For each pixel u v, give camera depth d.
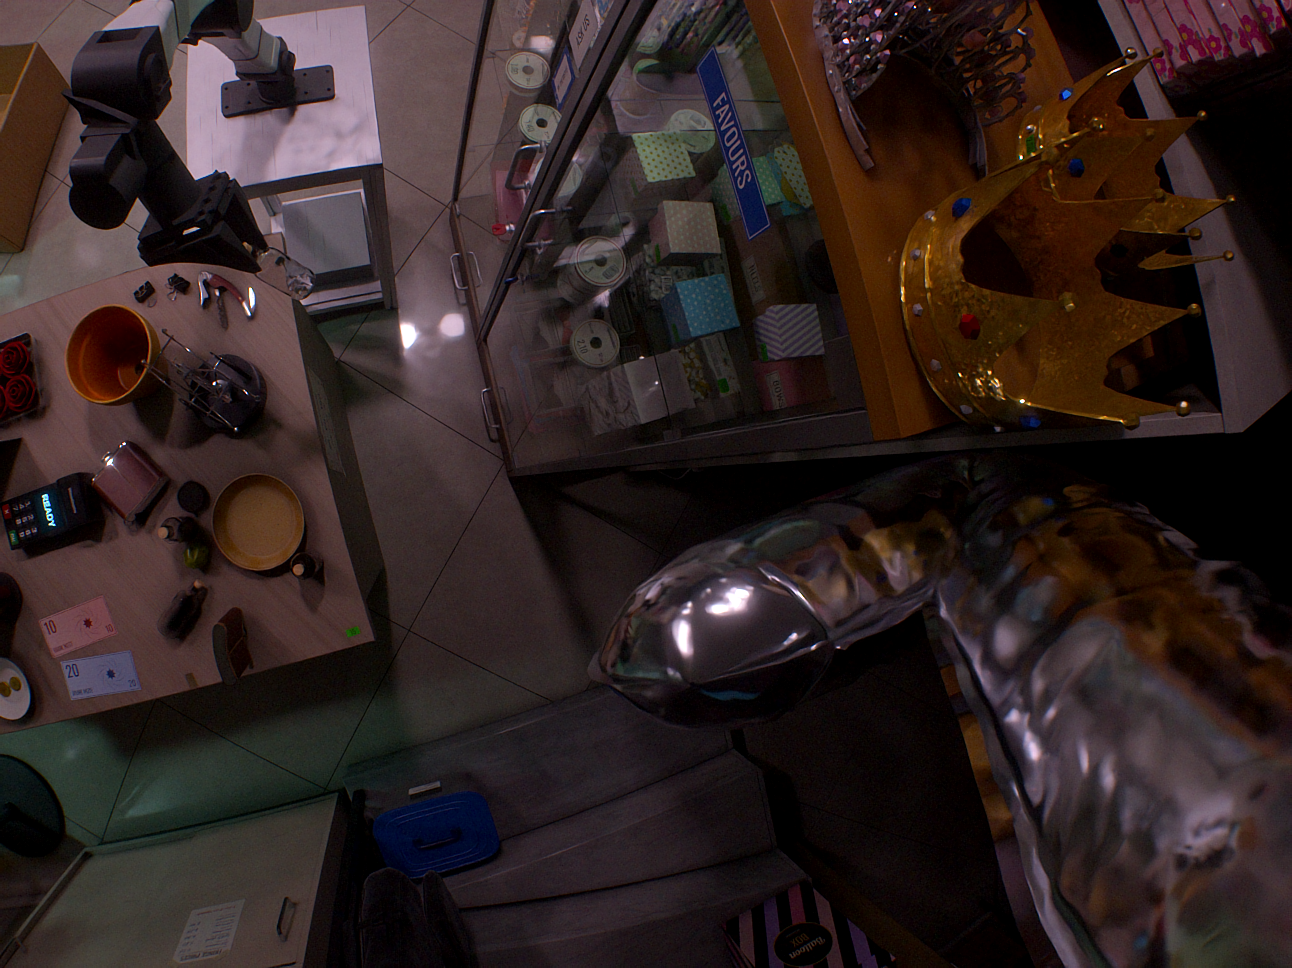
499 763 1.692
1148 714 0.104
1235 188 0.426
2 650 0.682
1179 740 0.091
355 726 1.691
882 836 2.359
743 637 0.287
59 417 0.734
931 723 2.445
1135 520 0.200
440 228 1.805
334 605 0.881
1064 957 0.085
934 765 2.458
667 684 0.291
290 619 0.858
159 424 0.794
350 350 1.714
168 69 0.398
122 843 1.324
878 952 1.228
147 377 0.693
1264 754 0.069
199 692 1.535
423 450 1.784
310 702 1.649
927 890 2.473
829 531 0.326
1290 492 1.431
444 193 1.808
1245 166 0.454
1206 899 0.061
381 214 1.097
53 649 0.718
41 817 1.284
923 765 2.433
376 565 1.463
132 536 0.776
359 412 1.722
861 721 2.307
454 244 1.799
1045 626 0.172
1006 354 0.360
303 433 0.871
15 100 1.082
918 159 0.340
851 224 0.318
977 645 0.208
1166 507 1.938
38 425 0.720
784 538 0.327
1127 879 0.081
